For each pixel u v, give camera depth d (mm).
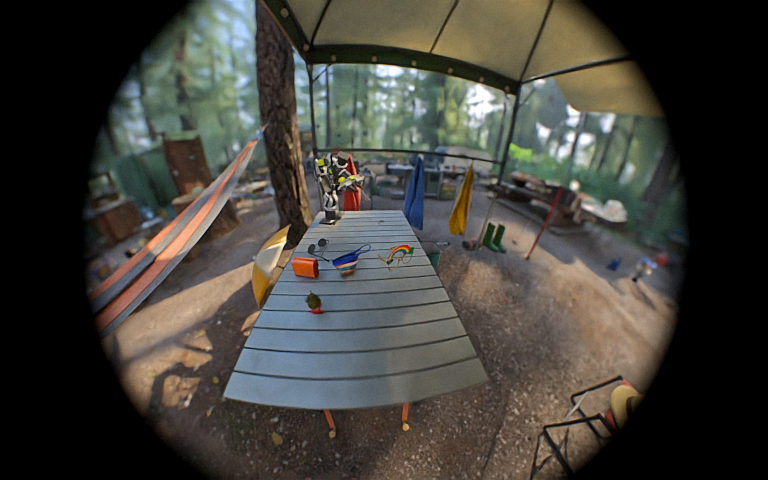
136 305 266
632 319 848
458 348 394
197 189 1980
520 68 933
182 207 1598
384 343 413
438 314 500
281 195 1760
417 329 453
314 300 451
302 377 313
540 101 14876
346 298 549
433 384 316
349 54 893
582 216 2537
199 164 3749
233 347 841
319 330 439
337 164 809
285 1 397
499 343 984
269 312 462
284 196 1782
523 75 970
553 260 1887
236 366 296
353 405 273
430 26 715
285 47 1065
